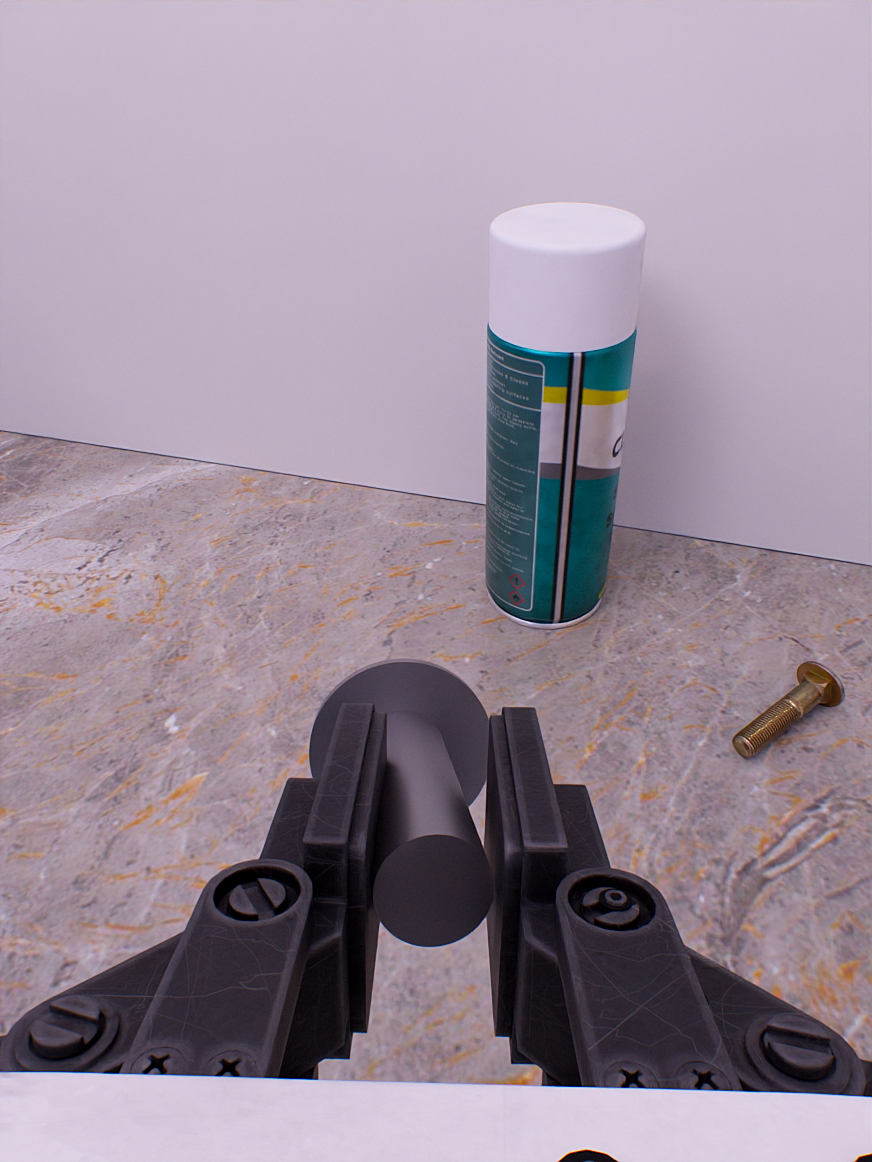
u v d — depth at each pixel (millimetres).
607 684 380
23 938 293
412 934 108
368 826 101
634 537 468
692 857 310
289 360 479
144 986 83
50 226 475
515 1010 99
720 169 349
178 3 377
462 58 355
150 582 451
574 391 328
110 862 316
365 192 405
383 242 417
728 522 452
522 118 362
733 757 345
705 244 370
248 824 328
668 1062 69
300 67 378
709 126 341
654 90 339
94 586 450
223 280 460
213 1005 74
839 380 387
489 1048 259
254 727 368
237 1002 74
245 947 81
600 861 104
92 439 570
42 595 445
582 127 357
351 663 397
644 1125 55
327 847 94
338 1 356
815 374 389
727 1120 56
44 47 410
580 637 405
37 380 553
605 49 336
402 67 365
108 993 82
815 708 364
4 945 291
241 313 470
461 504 499
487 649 401
